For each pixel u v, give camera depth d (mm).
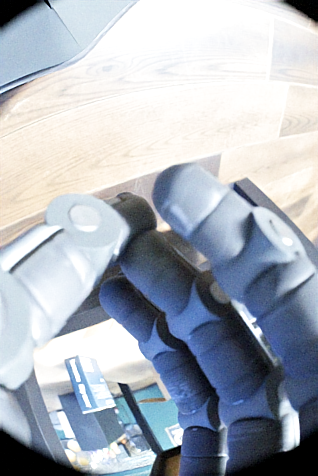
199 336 52
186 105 355
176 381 59
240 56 310
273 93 398
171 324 61
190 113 370
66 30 70
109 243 50
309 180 755
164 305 58
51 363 370
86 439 1570
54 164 329
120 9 83
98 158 360
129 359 566
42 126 277
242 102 391
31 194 344
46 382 1252
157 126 364
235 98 378
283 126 486
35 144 290
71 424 1683
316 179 782
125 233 59
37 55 78
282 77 372
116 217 58
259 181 606
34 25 55
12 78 86
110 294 73
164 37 250
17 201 338
